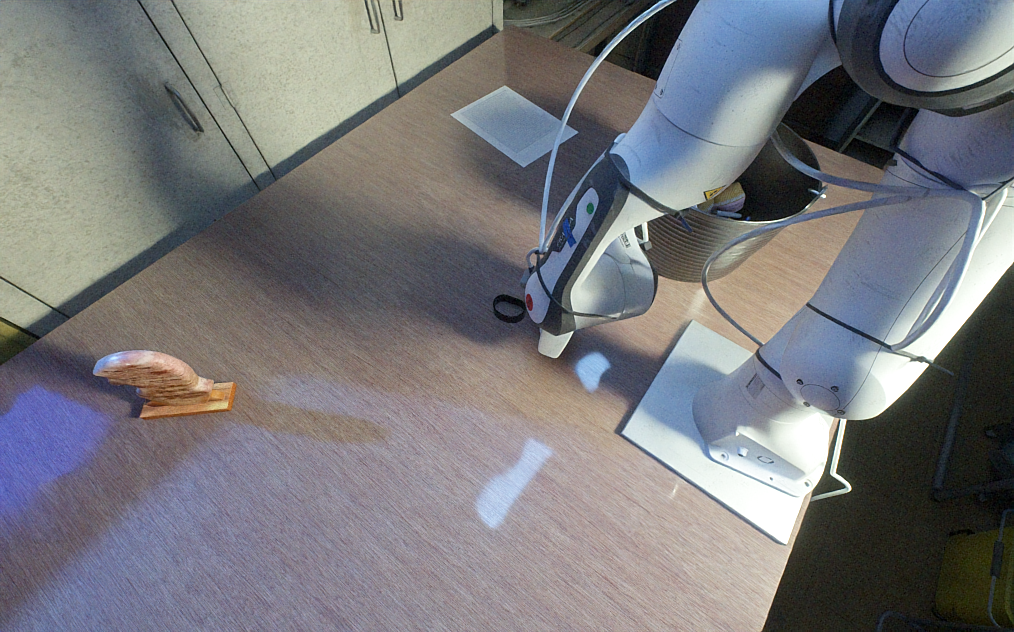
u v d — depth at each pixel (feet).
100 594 2.047
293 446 2.409
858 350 1.295
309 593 2.057
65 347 2.706
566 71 4.327
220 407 2.471
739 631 1.999
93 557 2.124
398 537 2.183
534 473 2.348
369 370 2.648
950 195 1.001
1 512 2.223
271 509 2.243
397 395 2.568
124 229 3.116
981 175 0.972
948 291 0.994
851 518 4.792
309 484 2.307
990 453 4.617
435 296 2.931
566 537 2.191
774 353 1.866
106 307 2.859
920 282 1.180
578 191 1.495
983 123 0.924
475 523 2.219
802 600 4.395
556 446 2.424
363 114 4.261
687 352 2.698
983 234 1.045
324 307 2.877
